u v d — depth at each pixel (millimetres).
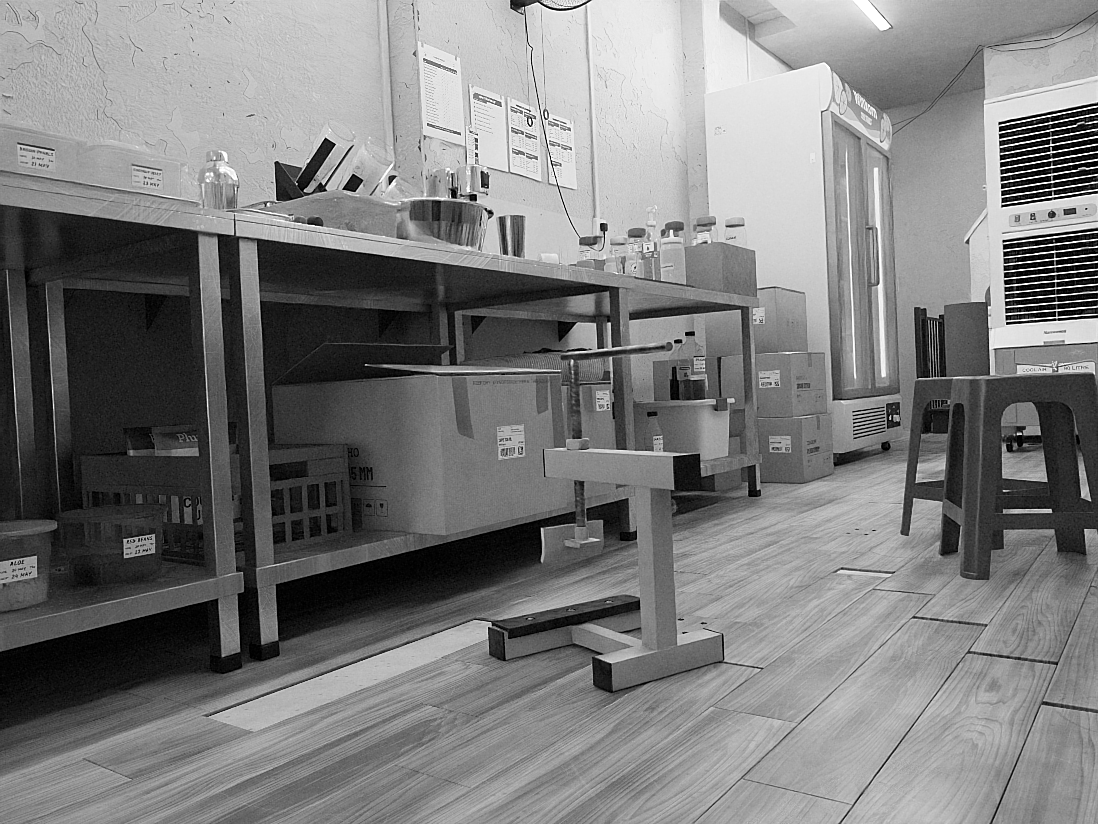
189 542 1910
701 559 2312
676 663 1398
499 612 1853
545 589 2047
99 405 2288
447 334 3074
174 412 2458
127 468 1818
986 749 1069
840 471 4330
